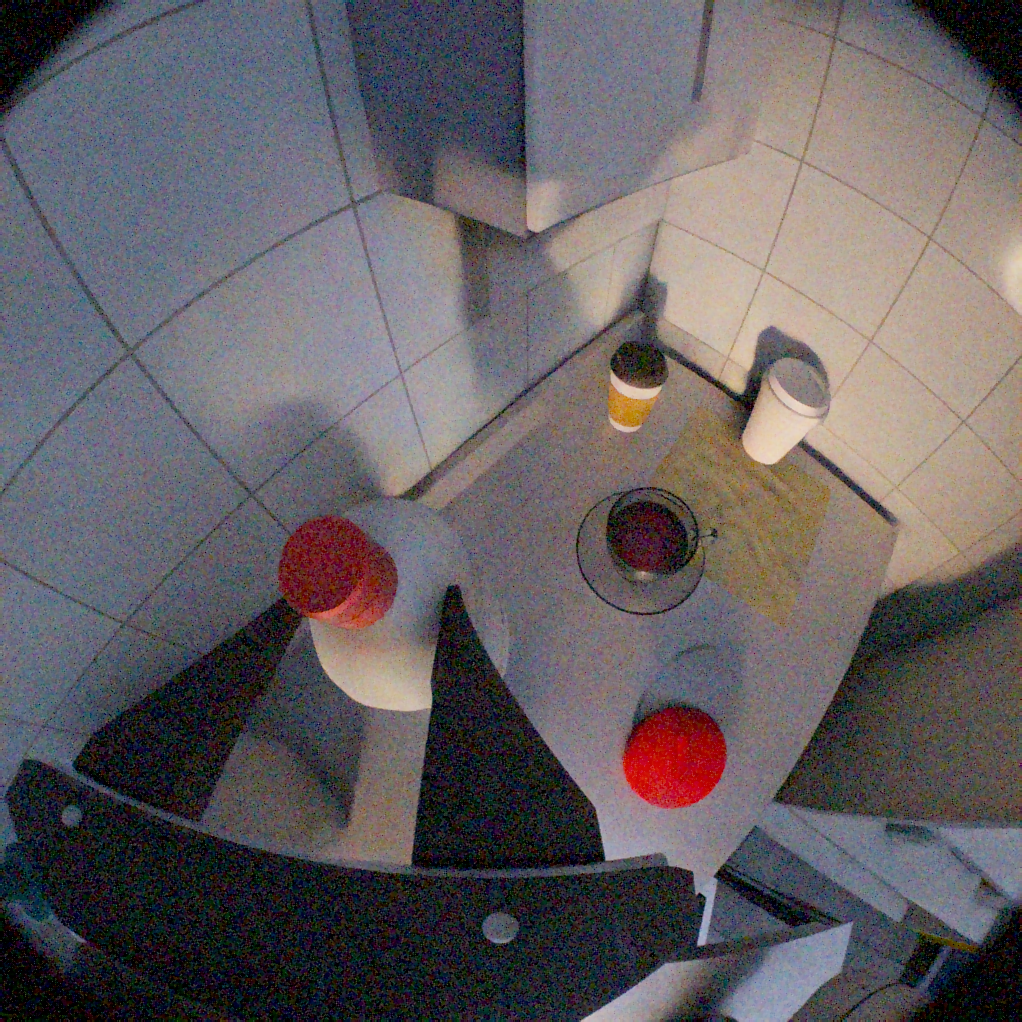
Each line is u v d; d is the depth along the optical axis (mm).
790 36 185
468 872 66
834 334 405
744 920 808
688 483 508
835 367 432
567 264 292
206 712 92
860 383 416
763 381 440
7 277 84
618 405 500
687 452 529
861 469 487
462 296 337
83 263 115
